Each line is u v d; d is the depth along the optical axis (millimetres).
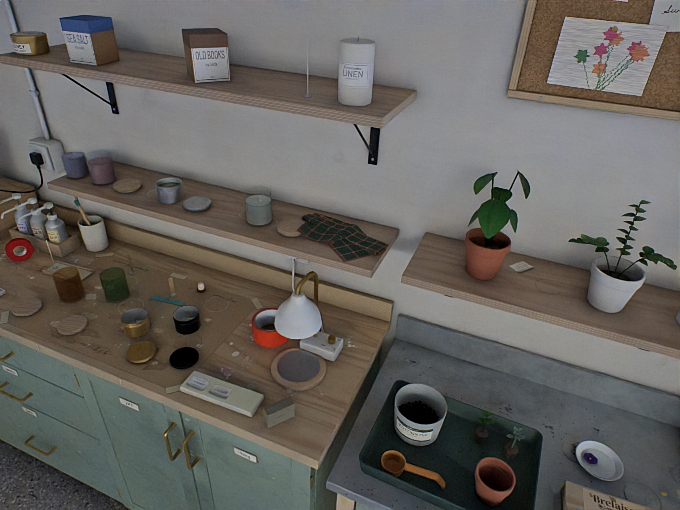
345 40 897
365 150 1190
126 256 1646
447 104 1057
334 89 1039
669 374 1161
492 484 1043
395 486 1030
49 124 1604
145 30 1273
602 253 1082
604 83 908
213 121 1331
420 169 1157
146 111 1409
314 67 1137
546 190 1063
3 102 1642
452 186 1146
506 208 971
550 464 1102
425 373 1325
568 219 1075
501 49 962
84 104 1495
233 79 1078
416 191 1190
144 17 1255
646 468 1104
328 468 1216
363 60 887
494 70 986
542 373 1287
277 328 1121
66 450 1633
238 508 1324
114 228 1707
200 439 1206
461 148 1092
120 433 1391
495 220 973
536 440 1128
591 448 1138
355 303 1426
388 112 908
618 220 1033
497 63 977
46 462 1777
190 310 1369
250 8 1128
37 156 1586
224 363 1245
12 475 1857
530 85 962
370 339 1345
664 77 869
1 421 1752
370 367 1405
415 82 1061
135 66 1148
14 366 1466
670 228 1000
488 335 1316
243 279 1561
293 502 1175
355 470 1069
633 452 1138
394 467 1072
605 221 1045
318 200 1320
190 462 1296
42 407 1530
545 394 1279
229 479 1261
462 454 1110
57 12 1360
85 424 1460
